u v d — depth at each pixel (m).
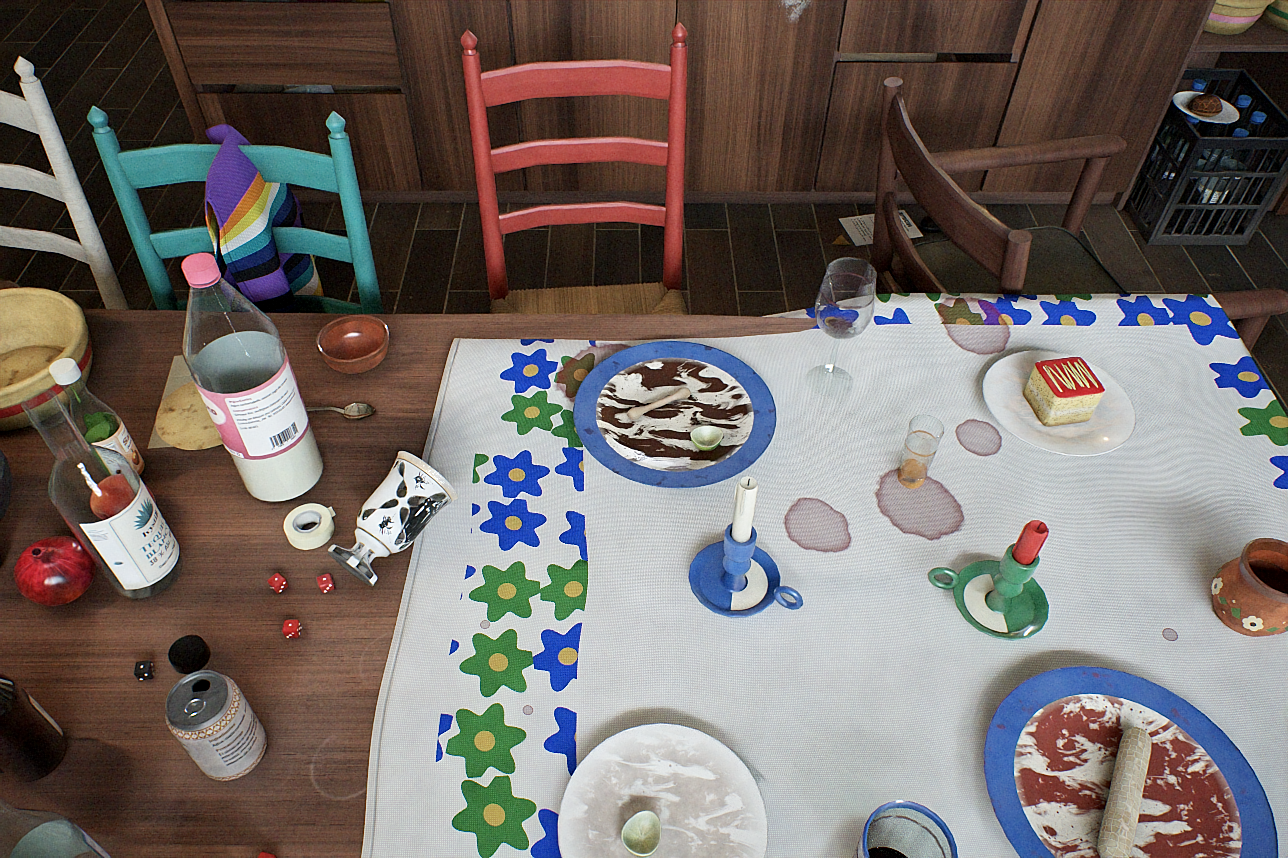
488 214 1.819
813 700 1.015
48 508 1.179
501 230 1.862
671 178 1.811
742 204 2.959
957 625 1.079
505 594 1.100
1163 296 1.441
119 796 0.940
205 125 2.684
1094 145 1.982
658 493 1.204
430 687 1.020
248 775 0.955
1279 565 1.067
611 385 1.306
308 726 0.991
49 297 1.328
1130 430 1.259
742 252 2.794
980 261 1.544
